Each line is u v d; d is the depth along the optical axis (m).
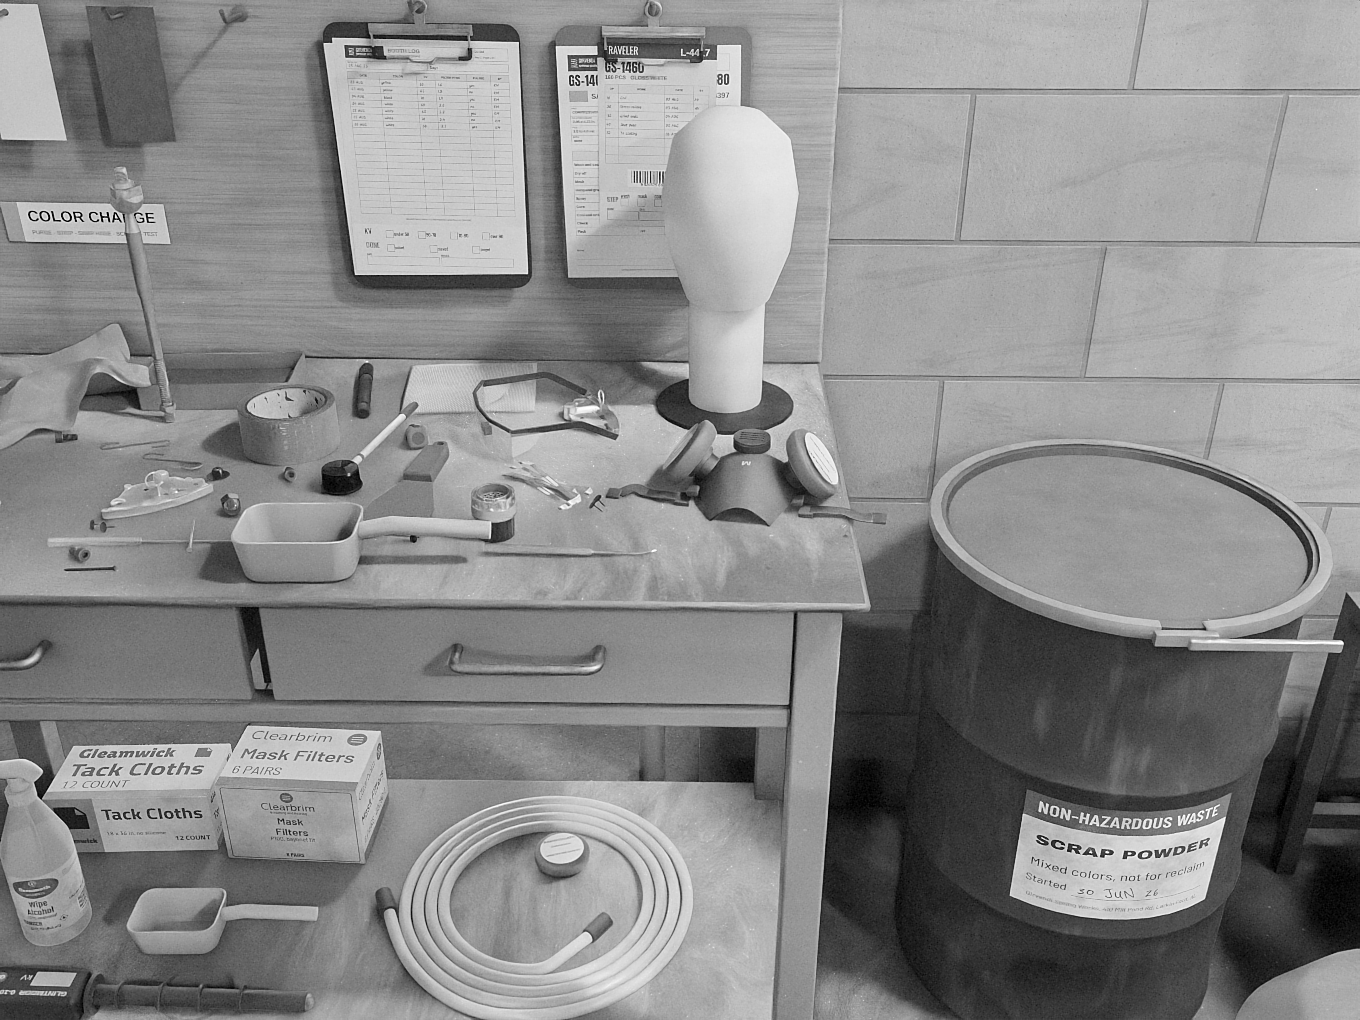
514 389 1.672
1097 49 1.737
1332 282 1.885
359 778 1.896
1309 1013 1.433
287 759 1.932
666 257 1.687
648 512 1.414
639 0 1.555
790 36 1.573
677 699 1.349
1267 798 2.332
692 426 1.588
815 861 1.444
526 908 1.864
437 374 1.720
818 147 1.635
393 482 1.469
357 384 1.703
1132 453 1.929
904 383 1.963
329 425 1.514
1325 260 1.870
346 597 1.265
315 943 1.807
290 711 1.362
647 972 1.747
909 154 1.803
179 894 1.829
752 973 1.766
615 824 2.000
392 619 1.305
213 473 1.470
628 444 1.557
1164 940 1.799
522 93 1.594
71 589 1.271
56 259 1.711
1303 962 2.054
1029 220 1.845
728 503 1.387
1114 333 1.924
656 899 1.864
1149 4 1.711
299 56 1.589
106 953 1.790
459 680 1.339
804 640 1.307
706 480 1.429
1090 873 1.730
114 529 1.373
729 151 1.432
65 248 1.704
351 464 1.453
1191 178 1.817
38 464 1.500
